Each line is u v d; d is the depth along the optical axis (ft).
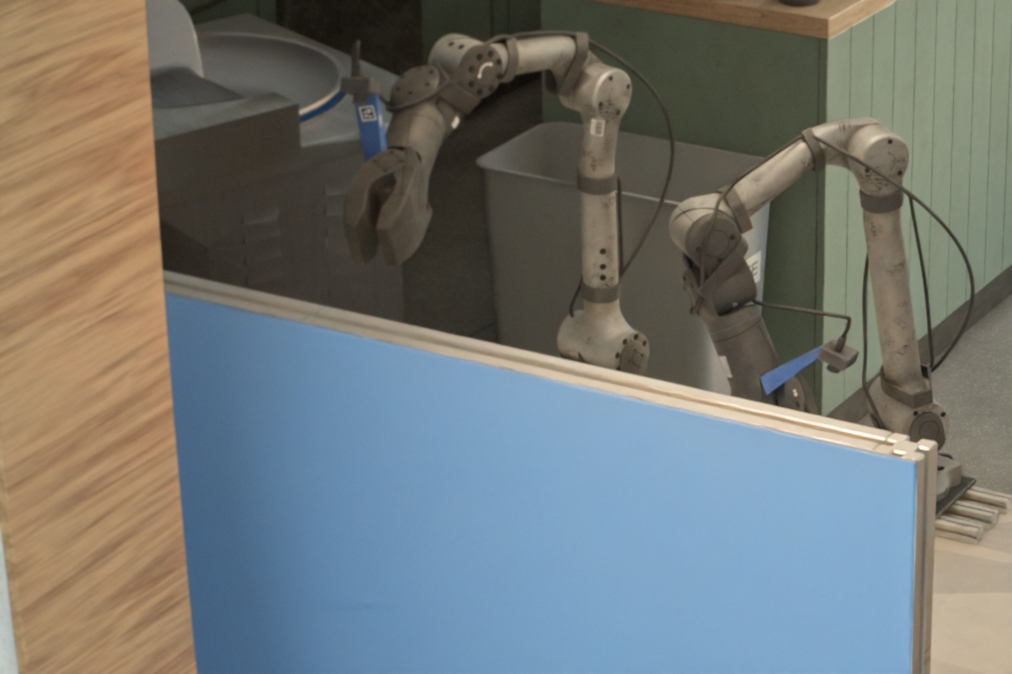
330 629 8.973
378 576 8.807
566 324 12.701
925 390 11.962
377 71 18.496
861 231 18.942
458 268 21.970
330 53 18.588
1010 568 11.886
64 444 7.570
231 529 8.998
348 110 17.804
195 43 17.799
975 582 11.769
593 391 8.215
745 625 8.291
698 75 18.406
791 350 18.868
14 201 7.189
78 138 7.374
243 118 16.859
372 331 8.544
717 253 11.365
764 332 11.560
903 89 19.097
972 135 20.305
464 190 23.462
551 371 8.324
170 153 16.580
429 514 8.631
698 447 8.133
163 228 17.358
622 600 8.443
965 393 20.200
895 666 8.127
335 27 22.515
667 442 8.171
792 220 18.509
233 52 18.970
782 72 18.147
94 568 7.790
